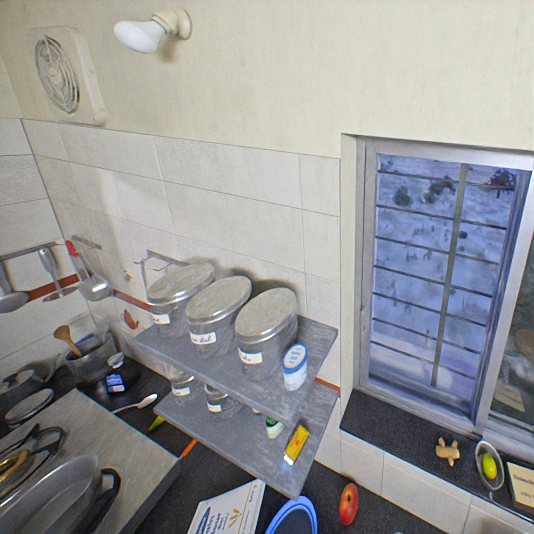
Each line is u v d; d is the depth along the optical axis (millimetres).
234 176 547
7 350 815
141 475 637
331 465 719
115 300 906
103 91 632
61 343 937
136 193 688
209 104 527
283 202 519
